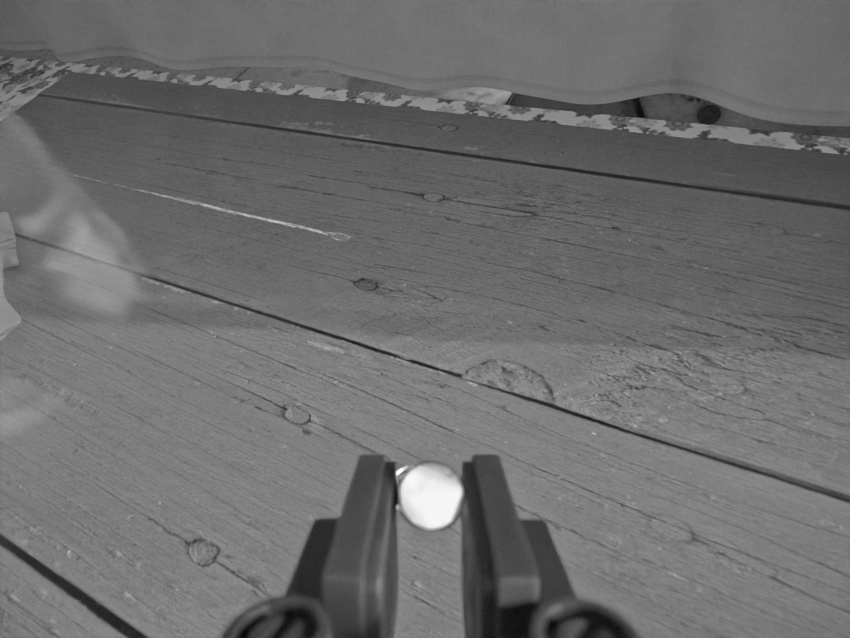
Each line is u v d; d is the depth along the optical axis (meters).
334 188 0.451
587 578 0.240
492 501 0.083
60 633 0.265
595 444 0.277
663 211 0.369
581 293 0.338
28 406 0.361
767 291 0.315
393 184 0.440
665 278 0.334
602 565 0.242
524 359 0.316
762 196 0.362
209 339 0.369
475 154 0.446
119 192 0.506
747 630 0.218
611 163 0.409
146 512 0.297
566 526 0.255
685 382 0.289
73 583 0.280
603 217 0.375
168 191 0.492
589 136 0.434
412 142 0.472
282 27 0.572
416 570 0.254
